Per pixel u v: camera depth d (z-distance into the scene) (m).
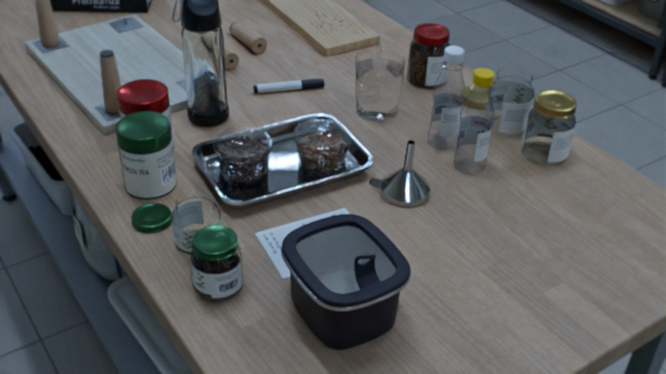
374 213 1.216
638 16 3.455
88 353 2.084
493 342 1.013
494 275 1.113
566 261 1.142
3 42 1.623
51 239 2.100
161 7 1.782
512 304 1.069
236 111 1.439
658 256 1.157
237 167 1.236
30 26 1.685
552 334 1.027
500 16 3.841
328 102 1.475
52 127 1.377
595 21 3.831
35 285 2.278
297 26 1.694
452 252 1.149
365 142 1.372
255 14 1.768
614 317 1.055
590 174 1.317
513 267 1.128
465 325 1.035
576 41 3.650
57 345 2.102
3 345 2.096
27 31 1.666
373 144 1.367
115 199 1.223
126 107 1.249
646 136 3.019
